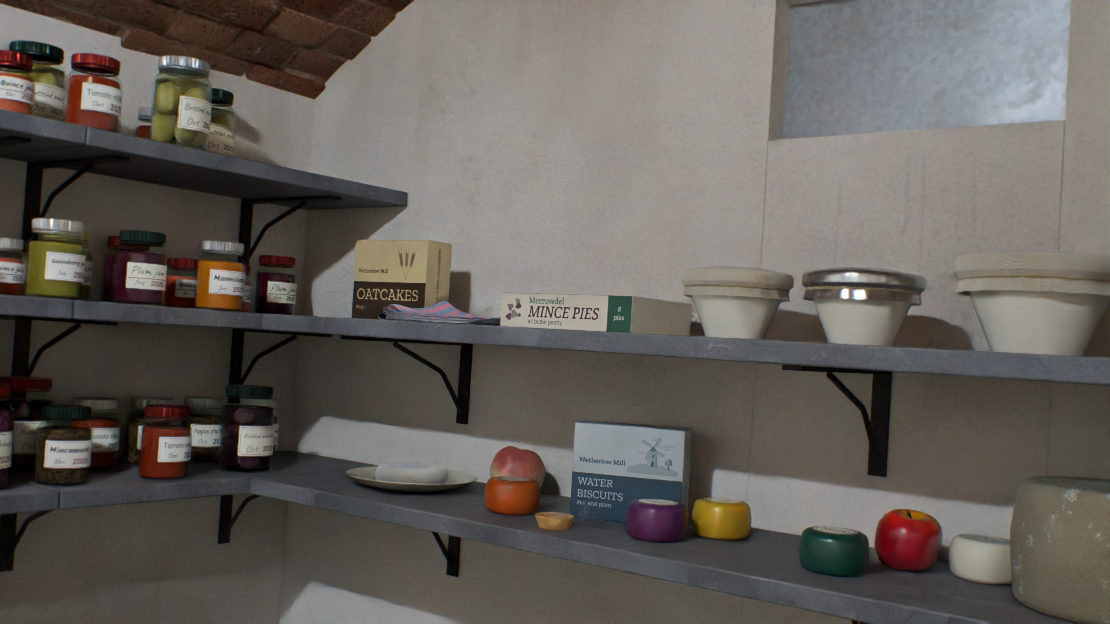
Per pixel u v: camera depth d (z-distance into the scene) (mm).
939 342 1359
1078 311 1081
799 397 1466
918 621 1058
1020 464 1294
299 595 2041
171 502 1879
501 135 1810
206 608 1942
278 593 2068
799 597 1132
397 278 1713
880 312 1207
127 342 1804
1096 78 1269
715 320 1321
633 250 1640
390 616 1897
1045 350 1096
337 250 2034
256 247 1959
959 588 1165
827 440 1439
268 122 2015
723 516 1366
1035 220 1300
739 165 1541
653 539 1321
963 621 1033
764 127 1521
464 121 1861
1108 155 1256
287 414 2071
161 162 1572
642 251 1630
